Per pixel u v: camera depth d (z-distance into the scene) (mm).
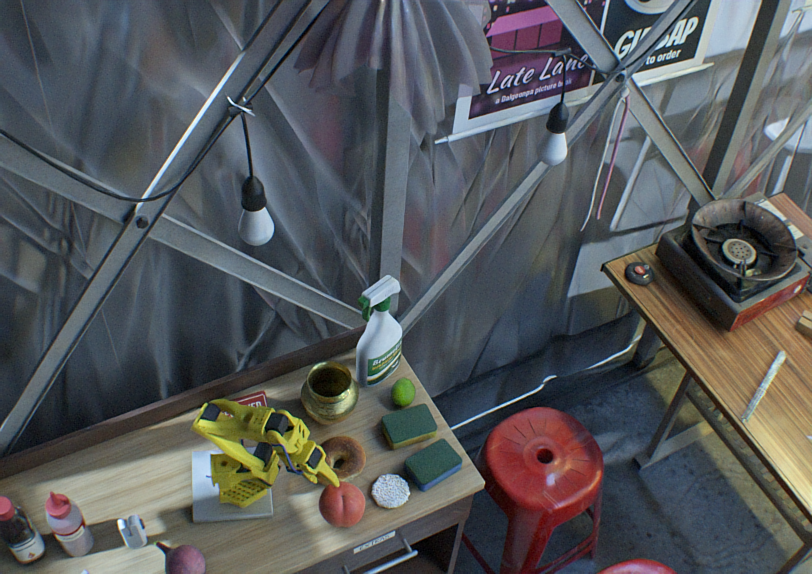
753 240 2275
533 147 2486
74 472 1701
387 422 1785
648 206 3532
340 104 2046
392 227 1843
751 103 2170
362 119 2111
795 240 2268
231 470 1635
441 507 1728
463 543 2571
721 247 2365
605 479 2729
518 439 2279
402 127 1659
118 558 1592
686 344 2144
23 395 1632
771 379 2066
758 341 2160
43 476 1690
